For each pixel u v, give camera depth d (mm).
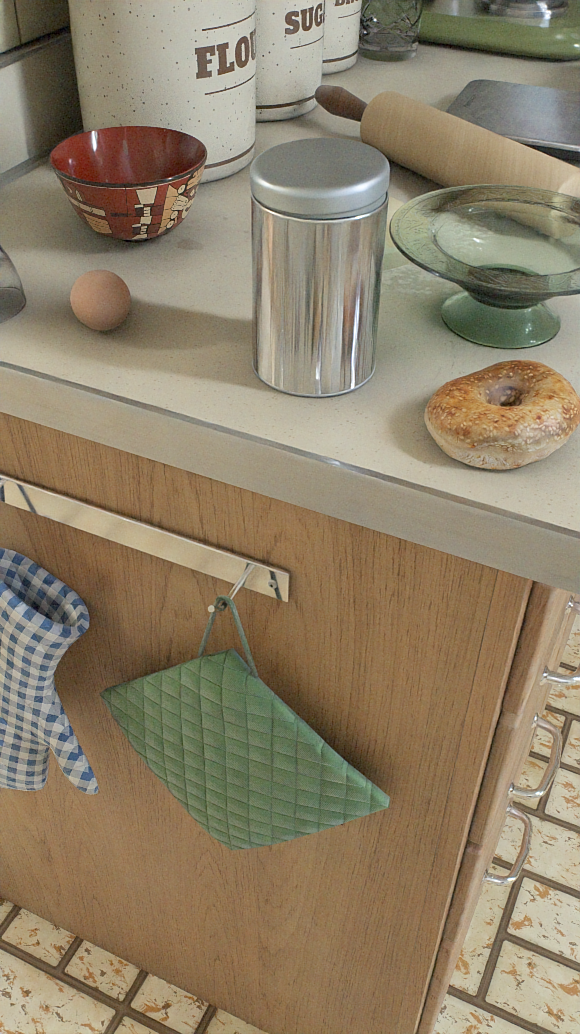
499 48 1230
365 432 618
